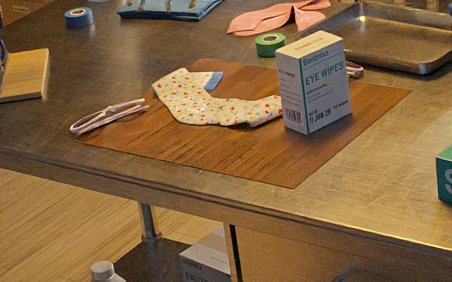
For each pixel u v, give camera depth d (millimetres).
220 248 2727
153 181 1903
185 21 2512
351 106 2043
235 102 2086
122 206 3781
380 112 2008
